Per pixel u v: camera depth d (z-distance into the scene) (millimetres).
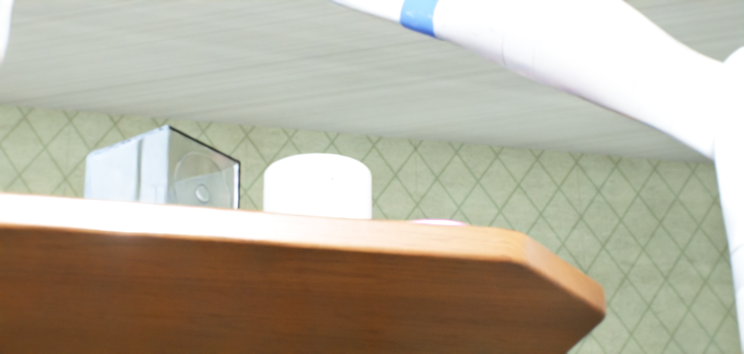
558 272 1034
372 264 989
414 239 977
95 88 4339
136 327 1103
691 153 4799
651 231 4722
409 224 981
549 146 4737
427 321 1099
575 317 1094
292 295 1043
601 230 4685
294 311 1074
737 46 4162
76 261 978
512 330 1120
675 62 1208
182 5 3922
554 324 1109
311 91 4374
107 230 935
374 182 4583
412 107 4476
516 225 4628
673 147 4756
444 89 4373
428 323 1103
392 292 1040
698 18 4018
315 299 1051
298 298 1049
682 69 1206
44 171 4367
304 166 1333
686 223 4762
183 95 4386
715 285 4691
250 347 1151
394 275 1009
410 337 1133
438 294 1045
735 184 1092
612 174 4778
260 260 980
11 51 4133
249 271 999
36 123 4424
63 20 3984
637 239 4699
